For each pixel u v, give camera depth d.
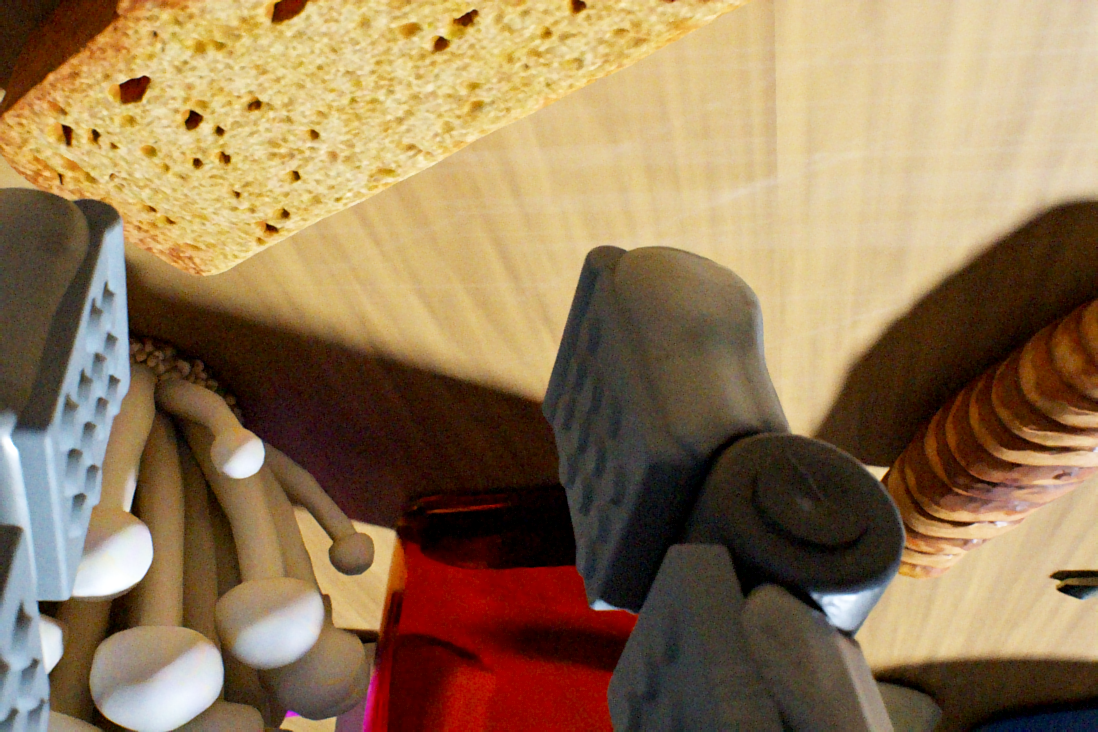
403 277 0.186
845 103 0.142
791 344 0.193
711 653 0.064
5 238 0.074
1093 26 0.128
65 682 0.176
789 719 0.062
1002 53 0.133
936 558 0.212
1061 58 0.133
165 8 0.119
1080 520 0.245
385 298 0.193
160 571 0.182
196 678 0.169
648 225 0.168
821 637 0.067
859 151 0.150
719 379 0.080
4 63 0.150
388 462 0.253
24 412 0.067
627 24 0.115
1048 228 0.160
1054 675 0.347
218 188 0.145
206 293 0.197
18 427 0.066
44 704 0.067
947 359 0.193
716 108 0.145
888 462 0.229
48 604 0.204
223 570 0.215
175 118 0.134
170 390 0.206
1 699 0.056
